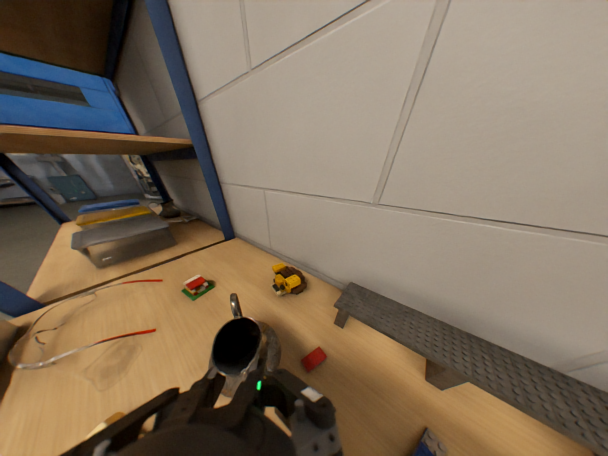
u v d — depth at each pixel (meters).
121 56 0.489
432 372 0.185
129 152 0.623
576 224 0.119
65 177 3.971
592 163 0.104
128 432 0.084
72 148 0.437
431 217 0.174
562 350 0.156
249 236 0.501
